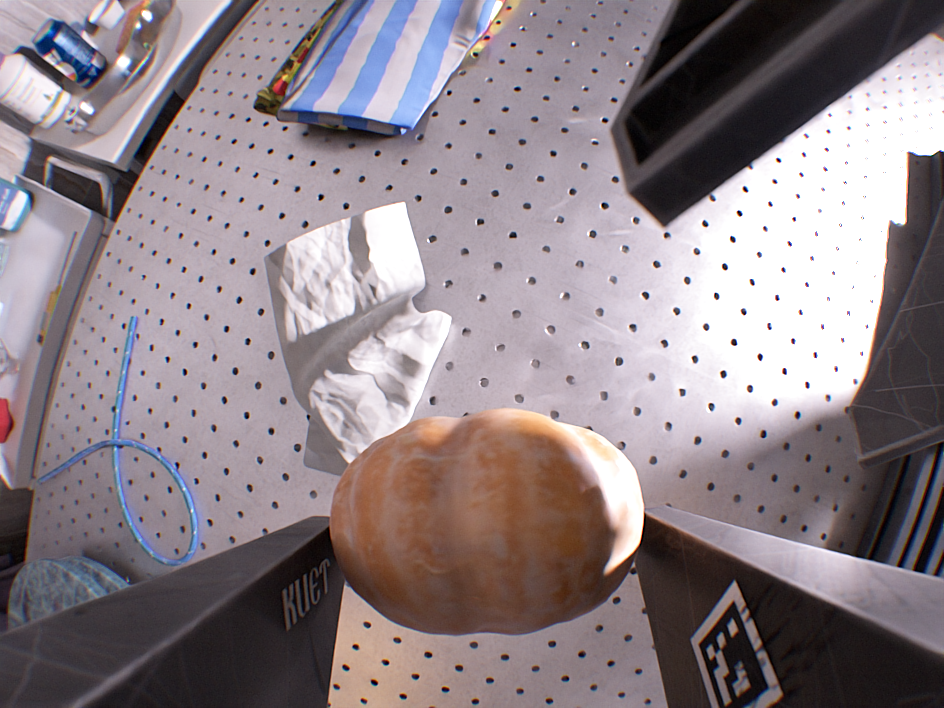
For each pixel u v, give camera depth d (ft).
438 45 1.053
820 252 0.947
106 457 1.068
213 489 1.023
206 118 1.161
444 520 0.194
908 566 0.707
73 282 1.375
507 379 0.988
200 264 1.094
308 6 1.184
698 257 0.978
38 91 1.266
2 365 1.328
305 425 1.017
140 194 1.157
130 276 1.122
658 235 0.992
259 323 1.056
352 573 0.223
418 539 0.190
